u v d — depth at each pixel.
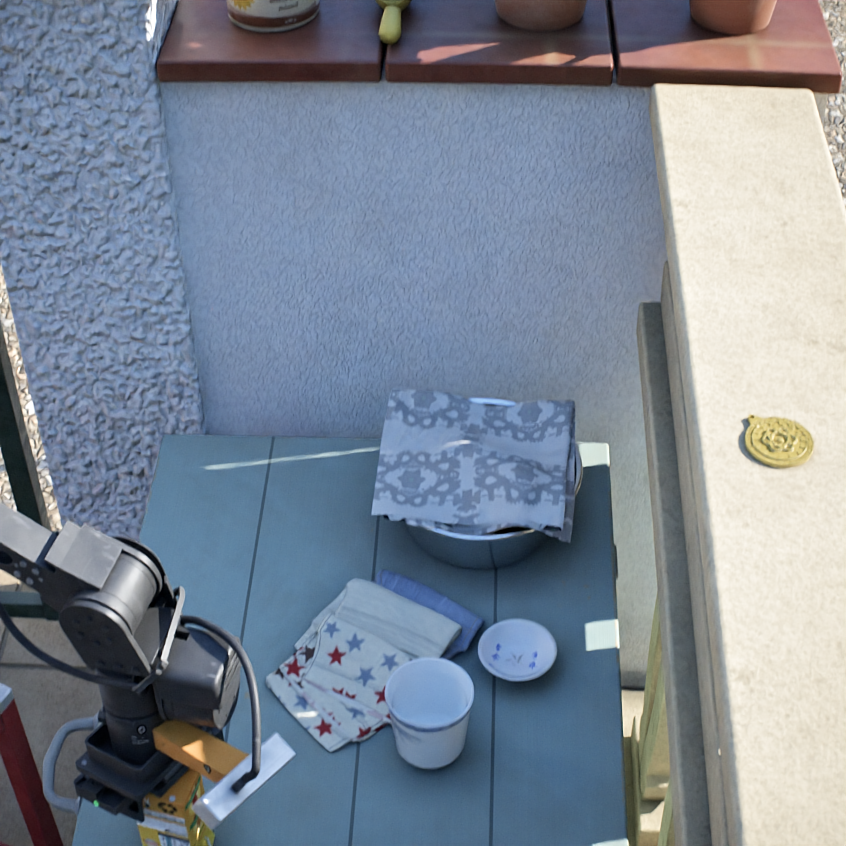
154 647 1.214
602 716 1.503
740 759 0.940
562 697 1.521
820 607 1.025
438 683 1.464
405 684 1.455
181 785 1.327
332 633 1.542
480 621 1.573
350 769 1.464
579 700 1.518
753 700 0.972
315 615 1.601
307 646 1.549
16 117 1.583
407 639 1.543
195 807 1.215
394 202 1.654
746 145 1.423
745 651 1.000
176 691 1.217
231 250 1.705
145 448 1.897
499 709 1.512
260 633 1.584
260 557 1.659
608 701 1.516
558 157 1.604
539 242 1.680
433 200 1.648
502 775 1.456
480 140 1.596
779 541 1.069
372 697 1.507
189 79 1.540
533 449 1.658
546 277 1.710
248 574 1.642
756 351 1.213
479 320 1.756
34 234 1.685
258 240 1.695
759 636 1.009
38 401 1.853
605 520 1.690
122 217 1.665
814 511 1.089
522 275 1.710
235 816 1.426
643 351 1.632
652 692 1.906
